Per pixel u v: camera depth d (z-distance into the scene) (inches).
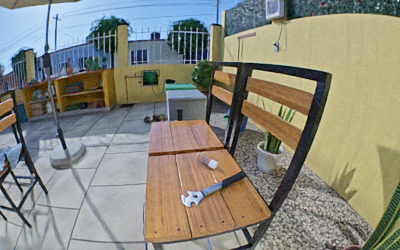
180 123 42.61
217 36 125.51
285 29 54.38
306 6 40.48
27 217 22.35
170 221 15.76
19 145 24.27
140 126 85.20
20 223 19.29
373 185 25.31
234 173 24.01
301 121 55.79
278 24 57.58
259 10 68.71
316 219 31.31
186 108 51.38
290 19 50.26
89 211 32.17
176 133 36.77
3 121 16.84
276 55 64.46
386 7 10.75
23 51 259.07
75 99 113.16
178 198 19.06
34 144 58.36
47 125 84.10
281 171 51.60
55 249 19.04
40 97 96.09
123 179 45.61
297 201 38.23
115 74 118.85
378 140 24.79
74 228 26.22
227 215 16.78
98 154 57.17
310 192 40.85
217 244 28.39
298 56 51.62
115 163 52.86
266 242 27.95
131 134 75.53
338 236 24.60
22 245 14.31
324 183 43.77
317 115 12.04
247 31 84.23
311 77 12.23
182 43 406.25
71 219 28.24
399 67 14.67
